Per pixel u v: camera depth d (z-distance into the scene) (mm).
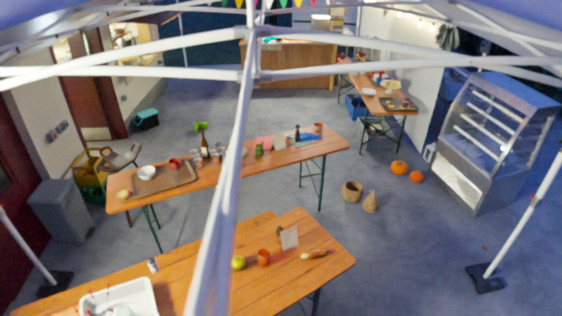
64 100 2946
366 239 2874
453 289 2355
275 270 1737
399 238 2867
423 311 2216
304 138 2917
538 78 1297
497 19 2187
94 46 3614
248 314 1507
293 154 2724
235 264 1707
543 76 1289
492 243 2731
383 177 3660
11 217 2269
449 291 2343
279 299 1581
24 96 2327
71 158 3091
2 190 2237
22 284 2304
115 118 4262
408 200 3311
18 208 2369
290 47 5472
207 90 5988
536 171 3700
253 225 2428
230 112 5148
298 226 2021
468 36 8371
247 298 1586
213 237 421
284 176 3700
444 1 2740
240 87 6081
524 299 2173
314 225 2027
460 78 4471
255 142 2891
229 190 502
